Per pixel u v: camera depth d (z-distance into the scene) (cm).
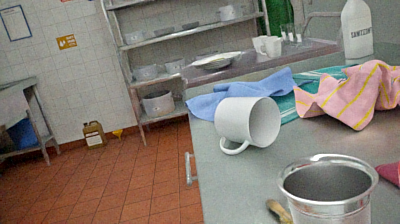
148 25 347.8
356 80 57.8
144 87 365.5
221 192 46.2
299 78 92.0
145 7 342.6
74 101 364.2
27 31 340.2
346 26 97.7
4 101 286.0
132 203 230.4
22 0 332.5
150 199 229.8
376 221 34.1
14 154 338.3
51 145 376.1
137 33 313.3
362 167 26.4
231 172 50.9
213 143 63.3
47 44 345.8
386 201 36.6
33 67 351.2
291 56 144.2
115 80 361.1
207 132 69.7
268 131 59.5
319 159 29.1
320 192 29.7
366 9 95.9
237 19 304.0
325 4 333.1
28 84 332.2
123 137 374.5
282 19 350.4
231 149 58.9
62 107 365.1
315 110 61.4
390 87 57.0
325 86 68.7
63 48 347.5
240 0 347.4
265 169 49.4
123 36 349.0
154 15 345.4
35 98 360.3
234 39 358.1
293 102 74.3
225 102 59.2
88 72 356.7
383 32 343.1
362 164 26.5
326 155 29.0
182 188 233.9
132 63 357.4
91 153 348.6
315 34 341.1
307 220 24.9
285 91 77.0
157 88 366.8
